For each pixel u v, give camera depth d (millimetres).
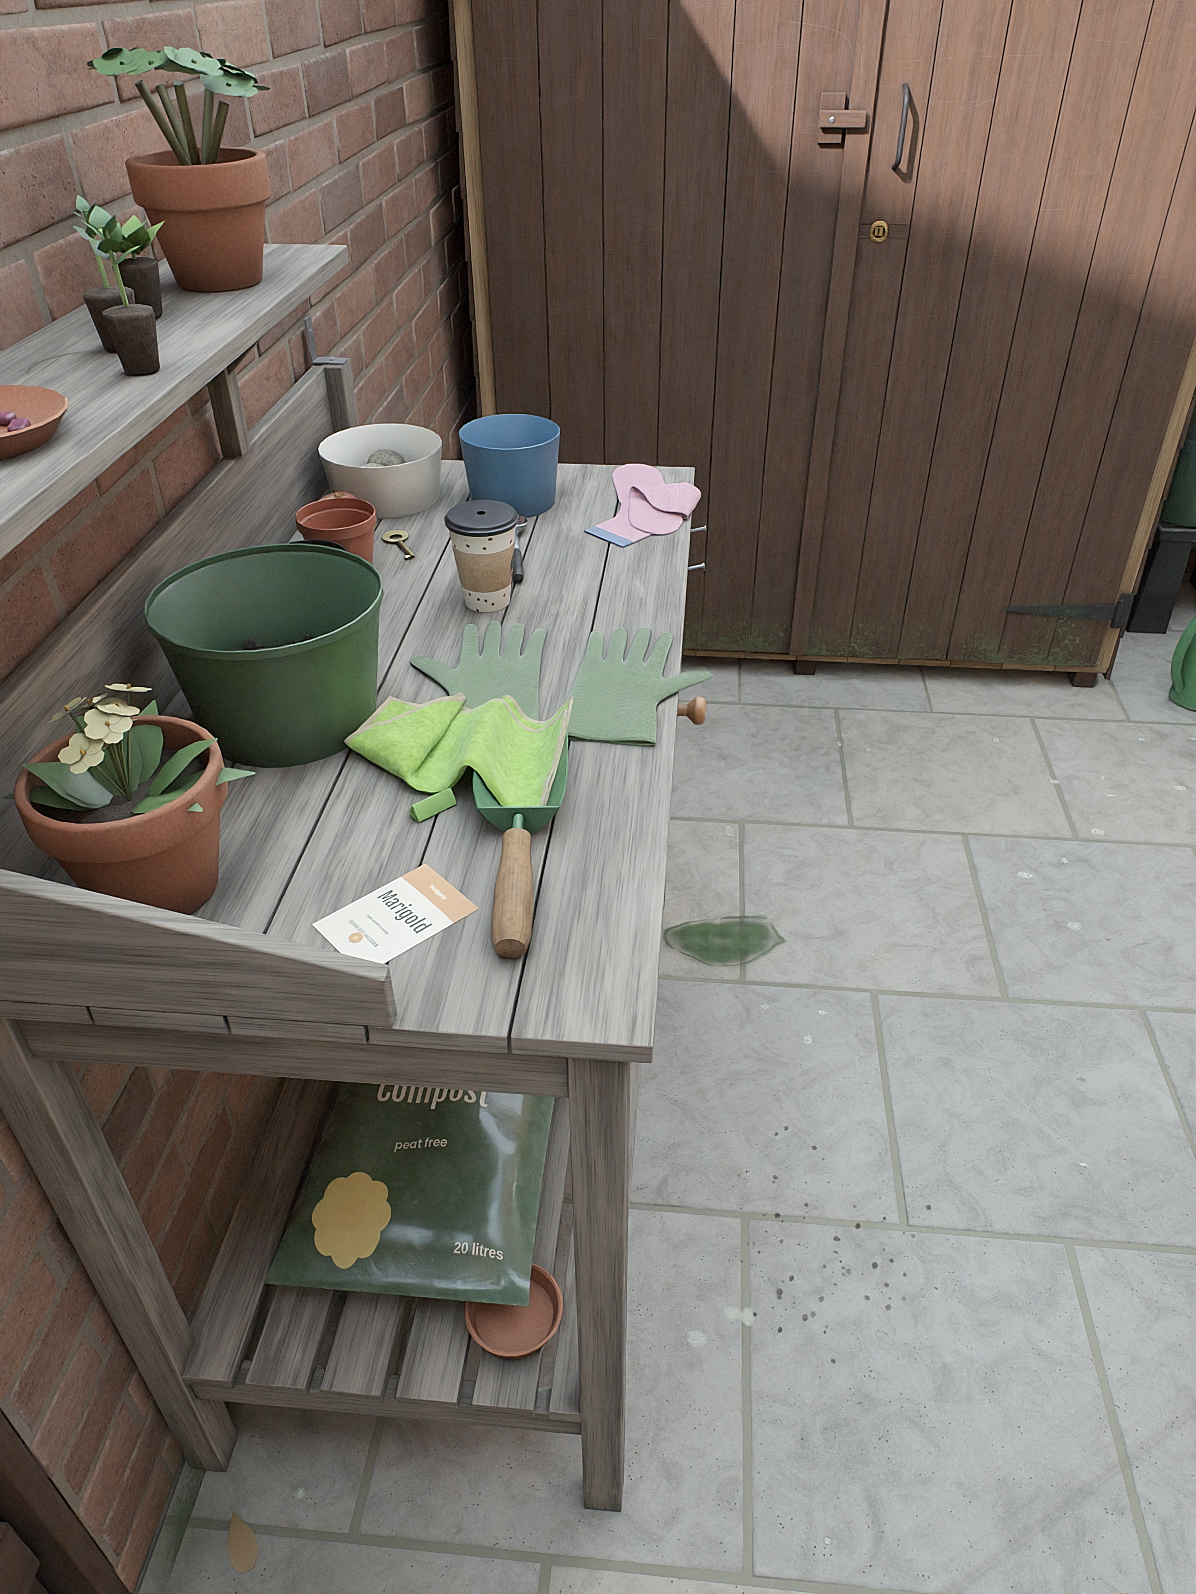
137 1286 1105
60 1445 1086
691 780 2474
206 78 943
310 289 1087
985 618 2655
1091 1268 1566
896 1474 1357
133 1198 1208
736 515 2557
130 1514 1237
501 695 1163
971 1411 1415
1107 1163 1699
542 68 2069
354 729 1090
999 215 2145
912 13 1968
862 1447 1382
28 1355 1027
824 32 1997
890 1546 1297
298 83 1515
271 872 950
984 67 2006
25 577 960
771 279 2250
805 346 2322
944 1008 1947
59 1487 1093
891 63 2015
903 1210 1640
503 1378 1214
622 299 2299
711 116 2090
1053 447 2400
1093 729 2627
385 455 1583
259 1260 1323
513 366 2401
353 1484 1351
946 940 2078
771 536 2580
